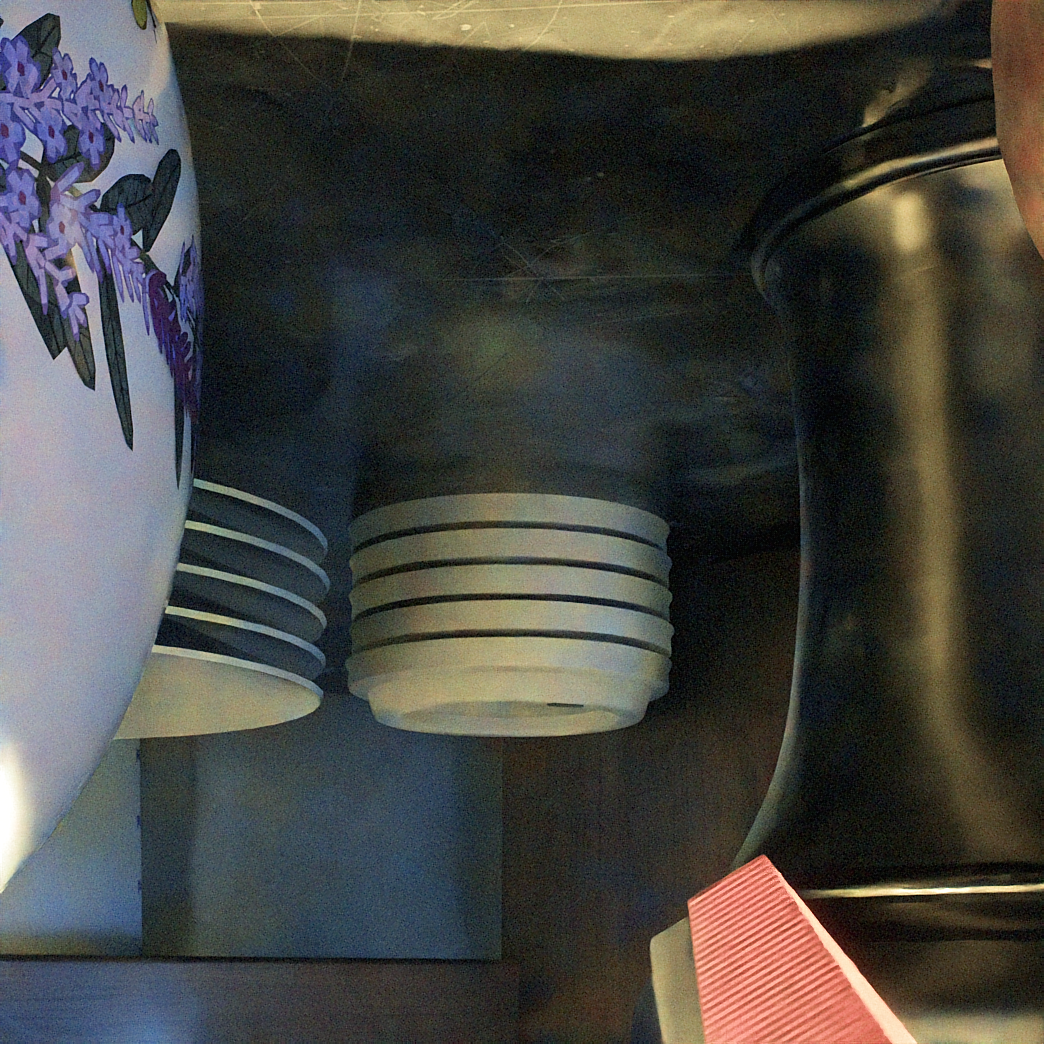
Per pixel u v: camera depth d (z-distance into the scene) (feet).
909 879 0.683
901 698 0.745
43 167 0.349
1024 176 0.507
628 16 0.707
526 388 1.147
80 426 0.364
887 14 0.705
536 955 1.729
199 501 1.274
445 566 1.405
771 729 1.526
